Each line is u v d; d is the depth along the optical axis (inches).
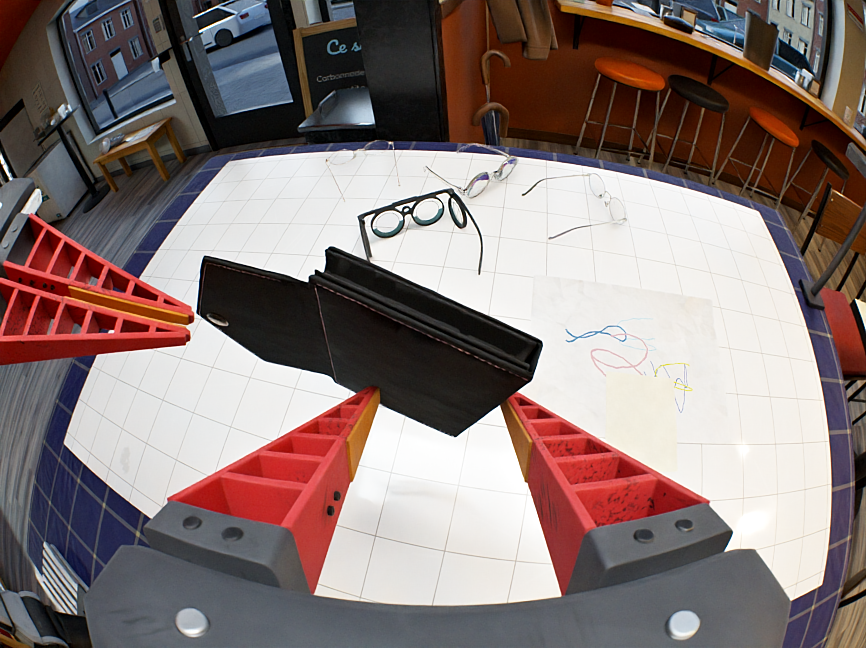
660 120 66.55
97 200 97.73
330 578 12.39
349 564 12.74
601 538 2.38
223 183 28.87
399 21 23.71
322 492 3.41
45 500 12.84
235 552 2.12
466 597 11.78
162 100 85.52
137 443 15.79
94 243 81.17
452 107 37.15
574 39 57.02
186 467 15.12
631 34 51.88
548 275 19.97
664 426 14.71
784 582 8.55
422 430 15.84
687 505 2.69
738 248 20.46
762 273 19.12
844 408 12.70
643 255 20.41
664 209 22.74
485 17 56.72
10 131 58.78
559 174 25.14
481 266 19.92
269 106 83.13
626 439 14.66
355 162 27.74
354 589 12.13
